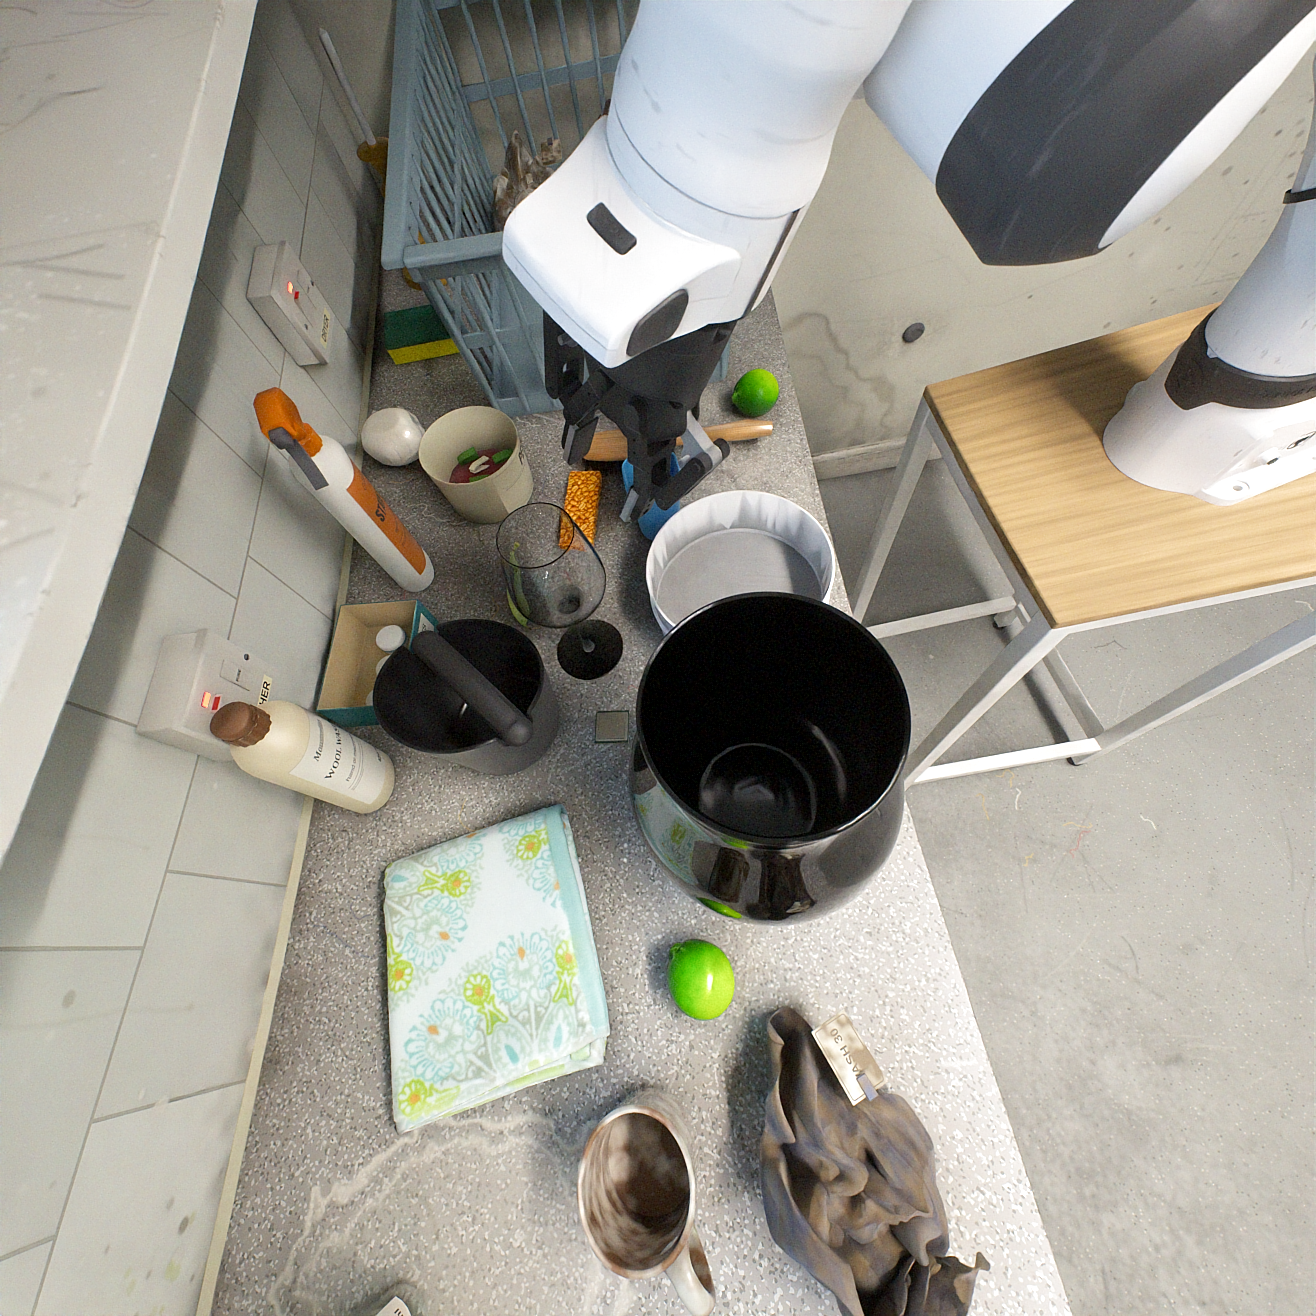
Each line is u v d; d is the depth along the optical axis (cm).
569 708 71.1
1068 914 137.2
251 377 72.4
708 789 63.5
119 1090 48.6
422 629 73.9
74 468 24.1
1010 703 156.5
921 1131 50.7
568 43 103.2
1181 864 139.0
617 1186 52.8
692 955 54.5
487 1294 52.0
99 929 48.0
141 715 52.5
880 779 37.8
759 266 27.9
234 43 38.1
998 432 84.6
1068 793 146.7
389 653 76.5
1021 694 157.2
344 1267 53.9
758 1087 54.6
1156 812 143.5
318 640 75.9
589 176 26.3
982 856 143.1
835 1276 41.6
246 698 58.2
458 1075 54.0
